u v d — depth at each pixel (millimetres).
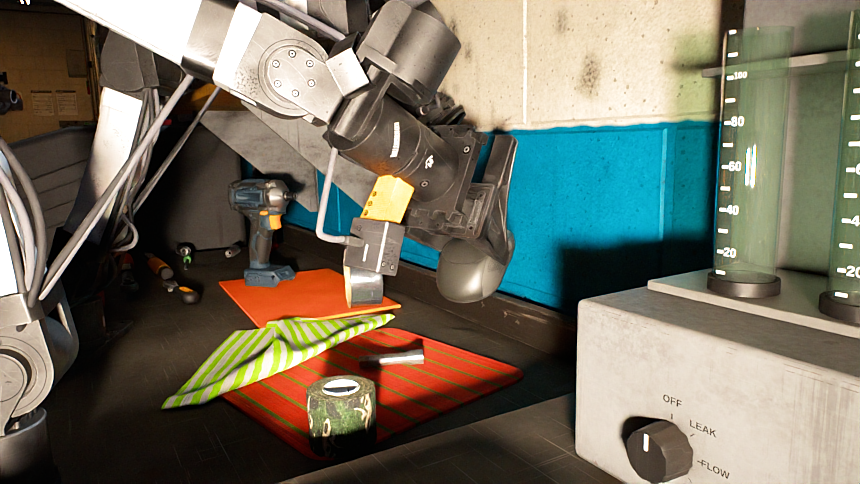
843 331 299
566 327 714
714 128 578
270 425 568
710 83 576
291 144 1030
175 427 576
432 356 740
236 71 419
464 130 545
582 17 705
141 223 1573
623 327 349
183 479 486
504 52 835
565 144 752
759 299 346
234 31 415
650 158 645
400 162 480
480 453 416
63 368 440
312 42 430
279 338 765
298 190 1500
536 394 630
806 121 398
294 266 1326
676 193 622
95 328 788
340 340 786
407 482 383
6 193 412
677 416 323
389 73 453
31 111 10311
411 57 456
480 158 910
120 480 487
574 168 743
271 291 1087
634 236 675
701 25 578
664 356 326
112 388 674
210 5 408
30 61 10212
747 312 342
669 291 385
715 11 564
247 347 786
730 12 552
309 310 956
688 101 598
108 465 510
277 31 422
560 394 629
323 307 971
